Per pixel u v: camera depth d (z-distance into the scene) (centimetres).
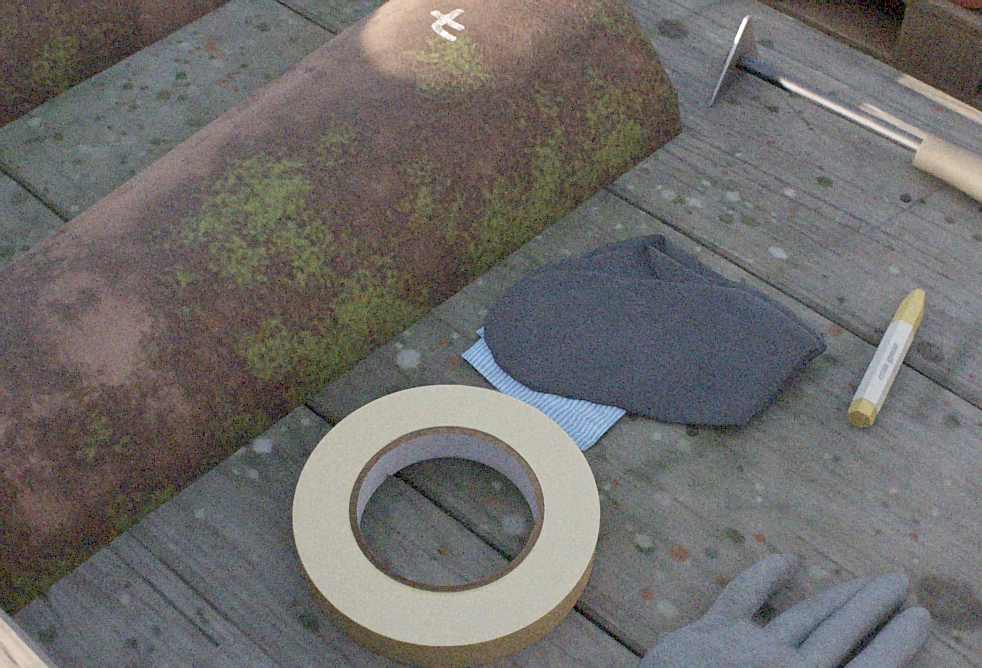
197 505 54.3
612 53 68.0
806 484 56.1
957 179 67.7
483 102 63.8
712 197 68.2
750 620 49.8
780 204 68.1
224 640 50.2
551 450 54.5
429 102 62.8
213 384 55.0
